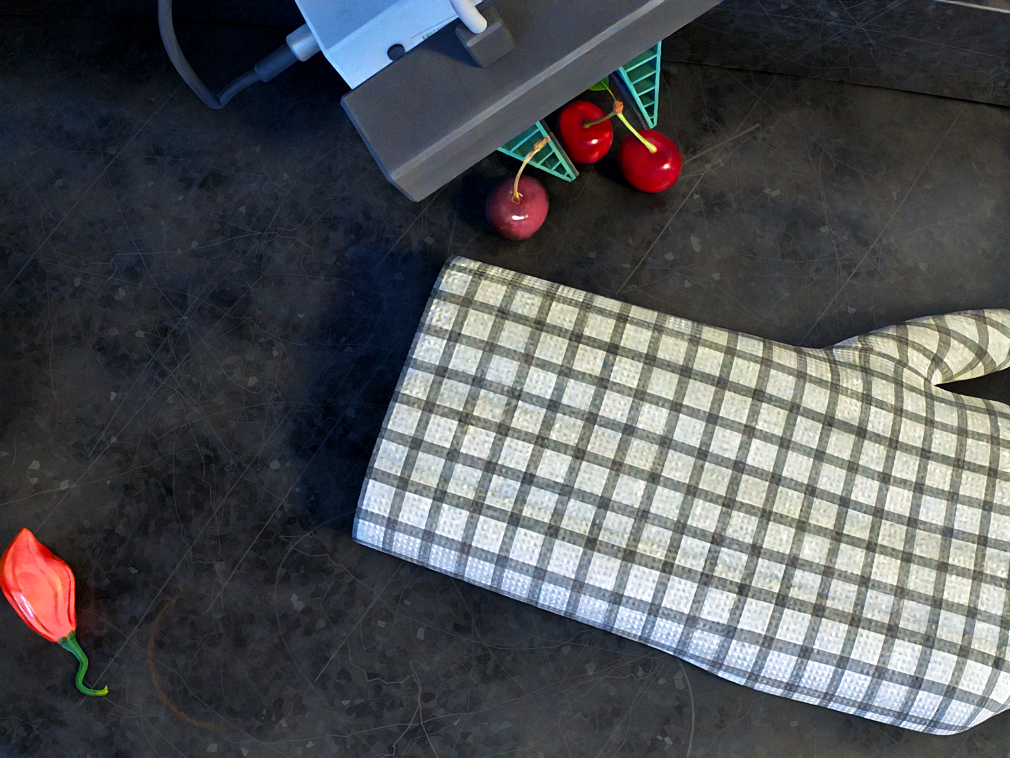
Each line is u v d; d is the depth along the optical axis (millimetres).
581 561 480
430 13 443
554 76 364
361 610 511
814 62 593
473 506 484
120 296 556
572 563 480
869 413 501
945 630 467
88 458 530
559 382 497
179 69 442
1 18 609
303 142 585
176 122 588
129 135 585
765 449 492
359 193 576
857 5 551
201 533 520
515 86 362
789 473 489
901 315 562
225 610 509
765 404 498
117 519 521
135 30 606
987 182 588
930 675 465
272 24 606
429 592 514
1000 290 568
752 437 493
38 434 533
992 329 533
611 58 374
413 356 500
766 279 566
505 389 496
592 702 500
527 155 541
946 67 582
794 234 575
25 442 531
